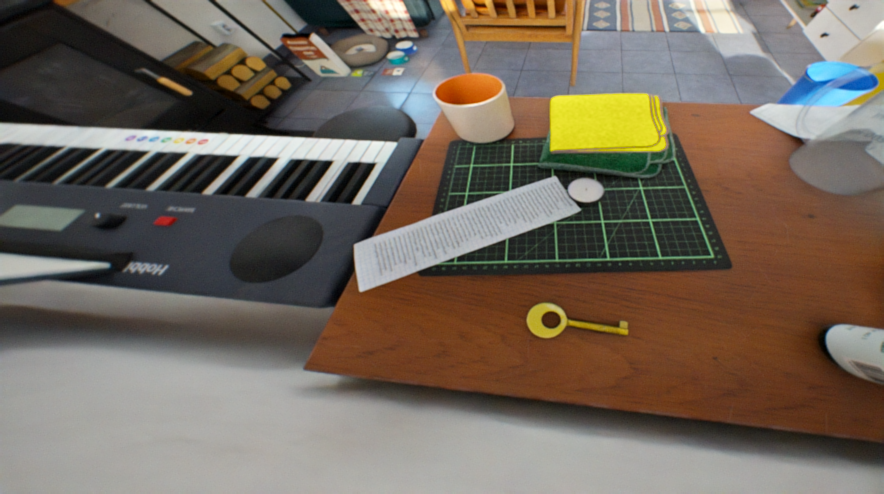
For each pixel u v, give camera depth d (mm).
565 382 202
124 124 1050
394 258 262
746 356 208
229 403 188
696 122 355
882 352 168
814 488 153
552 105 354
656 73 1685
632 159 298
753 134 339
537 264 252
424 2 1844
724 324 221
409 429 176
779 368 203
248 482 123
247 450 144
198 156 409
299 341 348
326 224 323
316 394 212
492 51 1895
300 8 1855
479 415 202
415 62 1847
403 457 149
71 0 915
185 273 294
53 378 201
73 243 320
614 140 309
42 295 492
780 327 218
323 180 387
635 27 2008
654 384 200
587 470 152
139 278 293
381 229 281
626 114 333
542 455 161
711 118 358
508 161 324
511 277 248
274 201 345
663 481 148
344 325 230
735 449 186
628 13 2143
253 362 265
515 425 192
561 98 359
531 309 228
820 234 262
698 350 211
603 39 1936
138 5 1296
